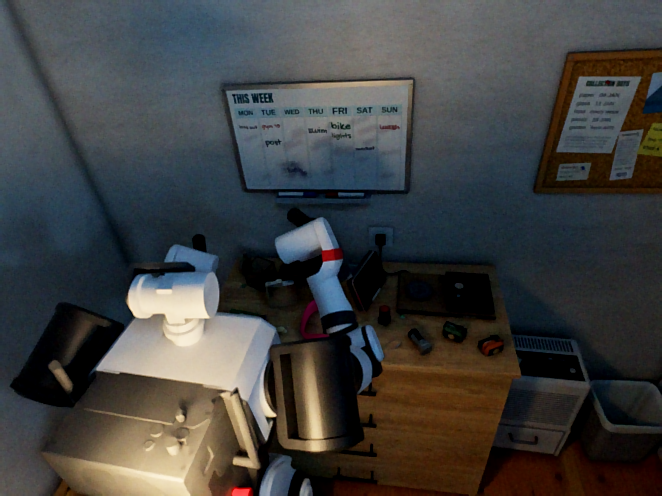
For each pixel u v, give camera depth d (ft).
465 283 4.693
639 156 3.995
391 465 5.263
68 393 2.018
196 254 3.627
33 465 4.440
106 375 2.033
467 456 4.878
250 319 2.261
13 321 4.159
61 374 1.951
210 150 4.657
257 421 2.031
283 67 4.003
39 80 4.383
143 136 4.672
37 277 4.424
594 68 3.603
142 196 5.181
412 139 4.248
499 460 5.961
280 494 3.183
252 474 2.308
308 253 3.090
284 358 2.105
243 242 5.396
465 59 3.735
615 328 5.372
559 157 4.111
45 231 4.509
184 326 2.075
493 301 4.526
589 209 4.432
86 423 1.842
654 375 5.783
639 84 3.627
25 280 4.282
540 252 4.842
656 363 5.641
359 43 3.781
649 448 5.489
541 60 3.653
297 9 3.687
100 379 2.017
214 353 2.093
